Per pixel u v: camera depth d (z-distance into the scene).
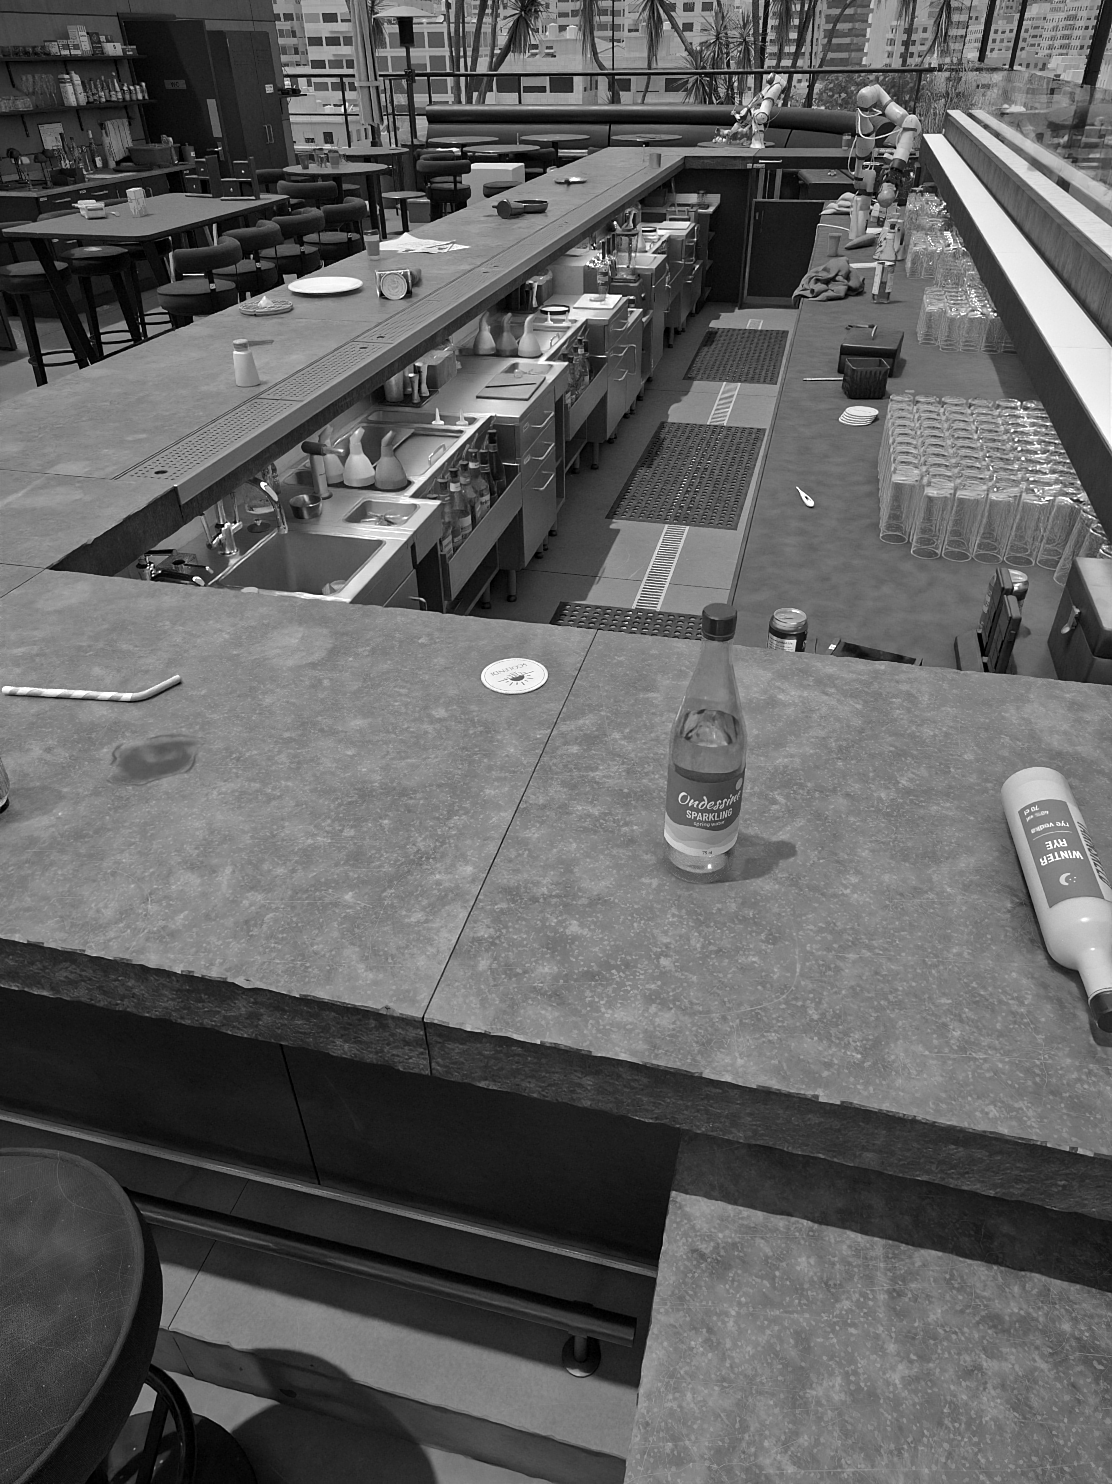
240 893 1.027
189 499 2.041
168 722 1.290
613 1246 1.582
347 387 2.662
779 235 8.074
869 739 1.239
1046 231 3.183
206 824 1.119
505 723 1.279
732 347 7.170
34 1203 1.081
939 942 0.959
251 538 2.635
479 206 5.389
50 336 7.685
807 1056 0.853
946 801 1.137
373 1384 1.479
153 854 1.078
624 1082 0.877
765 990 0.913
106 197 8.361
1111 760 1.197
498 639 1.460
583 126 12.140
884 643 1.816
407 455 3.245
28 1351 0.958
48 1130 1.815
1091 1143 0.784
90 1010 1.560
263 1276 1.610
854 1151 0.854
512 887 1.029
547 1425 1.432
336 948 0.962
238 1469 1.486
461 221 4.939
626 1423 1.433
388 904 1.011
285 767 1.206
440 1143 1.533
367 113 10.285
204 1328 1.547
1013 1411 0.826
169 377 2.649
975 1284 0.910
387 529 2.675
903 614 1.907
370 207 9.496
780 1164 1.008
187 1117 1.682
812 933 0.971
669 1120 0.894
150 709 1.316
